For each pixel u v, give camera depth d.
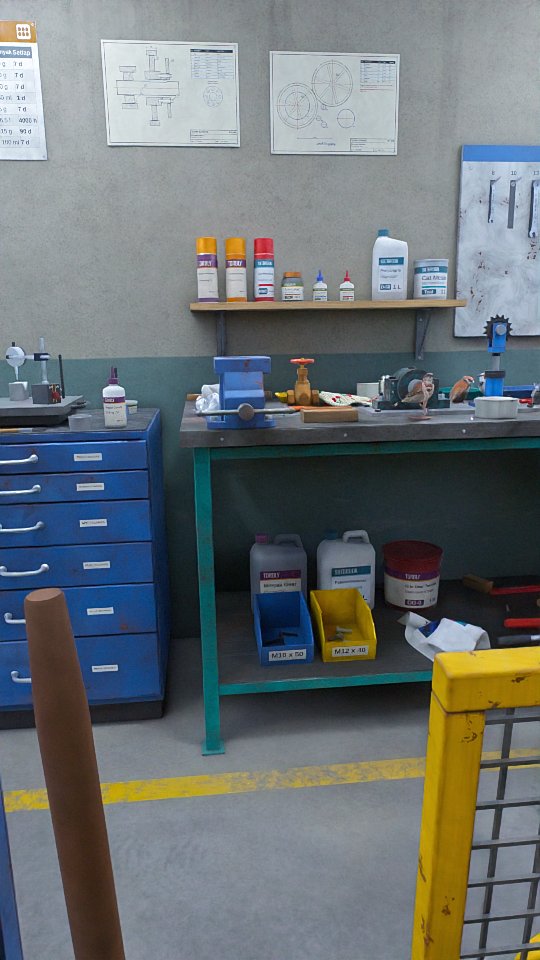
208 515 1.608
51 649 0.283
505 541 2.467
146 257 2.108
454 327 2.247
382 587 2.349
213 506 2.319
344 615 2.044
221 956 1.182
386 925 1.238
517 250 2.208
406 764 1.696
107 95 1.989
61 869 0.310
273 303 2.025
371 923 1.243
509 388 2.210
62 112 1.990
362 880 1.340
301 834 1.466
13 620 1.711
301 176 2.101
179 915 1.267
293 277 2.066
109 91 1.987
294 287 2.064
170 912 1.274
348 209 2.139
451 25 2.047
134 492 1.708
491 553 2.472
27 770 1.699
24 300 2.100
